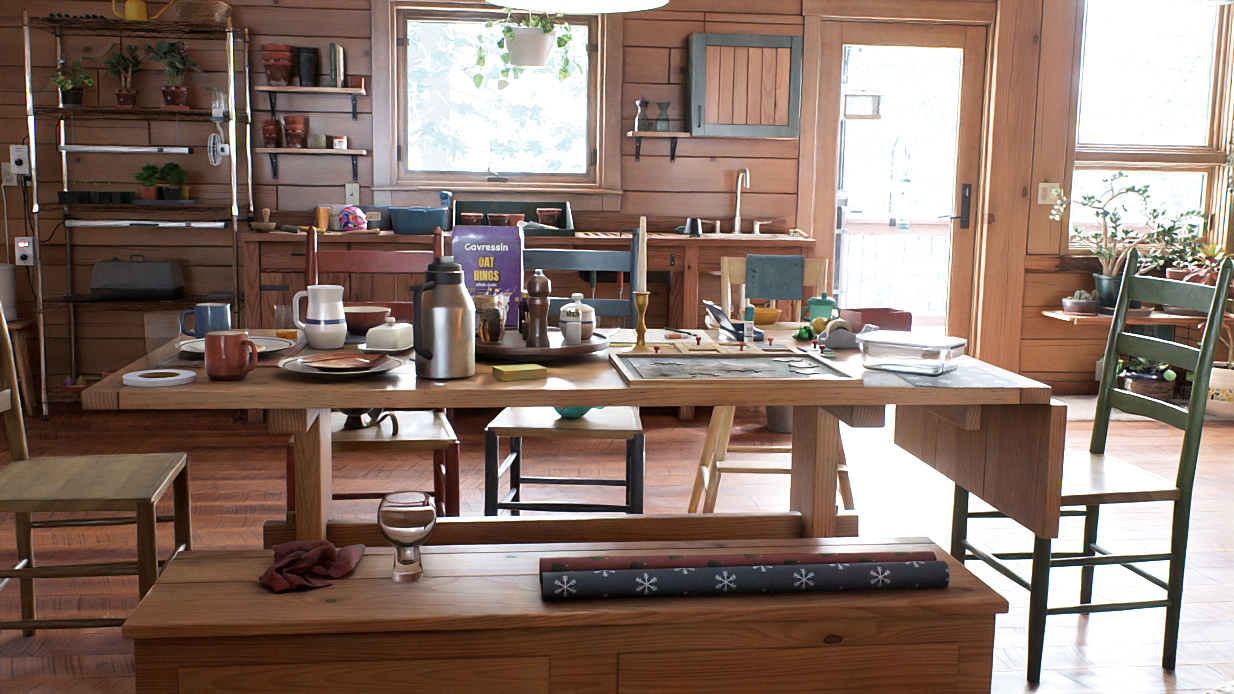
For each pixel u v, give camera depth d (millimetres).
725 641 2116
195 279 6140
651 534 2999
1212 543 4055
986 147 6528
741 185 6414
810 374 2639
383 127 6127
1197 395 2898
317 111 6098
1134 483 2976
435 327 2523
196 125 6033
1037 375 6772
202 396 2373
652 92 6287
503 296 3260
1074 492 2873
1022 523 2733
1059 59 6496
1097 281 6523
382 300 5695
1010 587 3578
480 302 2923
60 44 5851
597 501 4442
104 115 5512
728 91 6121
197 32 5933
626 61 6248
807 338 3237
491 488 3534
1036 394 2587
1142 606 2948
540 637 2073
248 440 5342
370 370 2593
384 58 6080
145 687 2002
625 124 6293
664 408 6248
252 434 5465
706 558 2206
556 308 3897
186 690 2007
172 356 2757
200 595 2096
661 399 2488
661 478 4798
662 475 4846
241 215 6123
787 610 2090
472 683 2066
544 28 4907
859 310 3402
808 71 6351
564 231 5759
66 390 5722
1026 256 6615
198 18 5576
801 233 5996
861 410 2623
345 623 1997
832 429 2926
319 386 2438
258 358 2750
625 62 6248
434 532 2931
